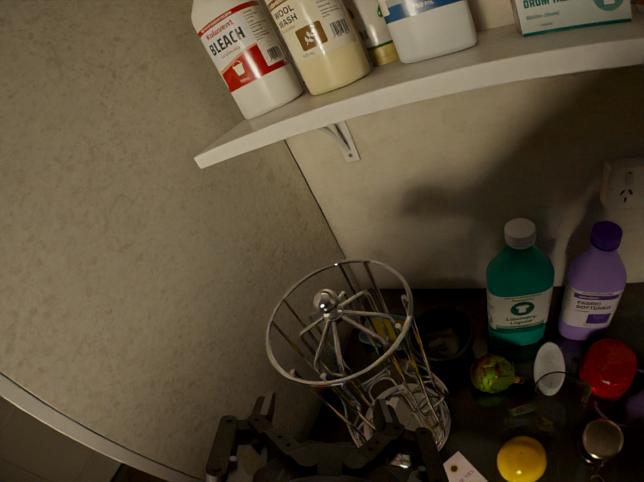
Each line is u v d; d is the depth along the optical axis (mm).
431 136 453
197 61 398
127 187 314
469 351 486
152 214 341
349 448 164
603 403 330
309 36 267
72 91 254
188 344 368
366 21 302
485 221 515
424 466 146
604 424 288
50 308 234
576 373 390
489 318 479
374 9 292
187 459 335
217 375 400
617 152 326
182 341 361
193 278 385
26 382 202
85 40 258
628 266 425
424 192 530
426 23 229
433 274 661
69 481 1248
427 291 691
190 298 379
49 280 236
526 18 193
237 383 429
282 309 531
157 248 344
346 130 502
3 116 196
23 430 1121
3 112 196
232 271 444
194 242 391
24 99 212
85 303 265
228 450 150
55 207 245
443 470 140
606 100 293
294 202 582
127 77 308
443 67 206
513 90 350
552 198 426
